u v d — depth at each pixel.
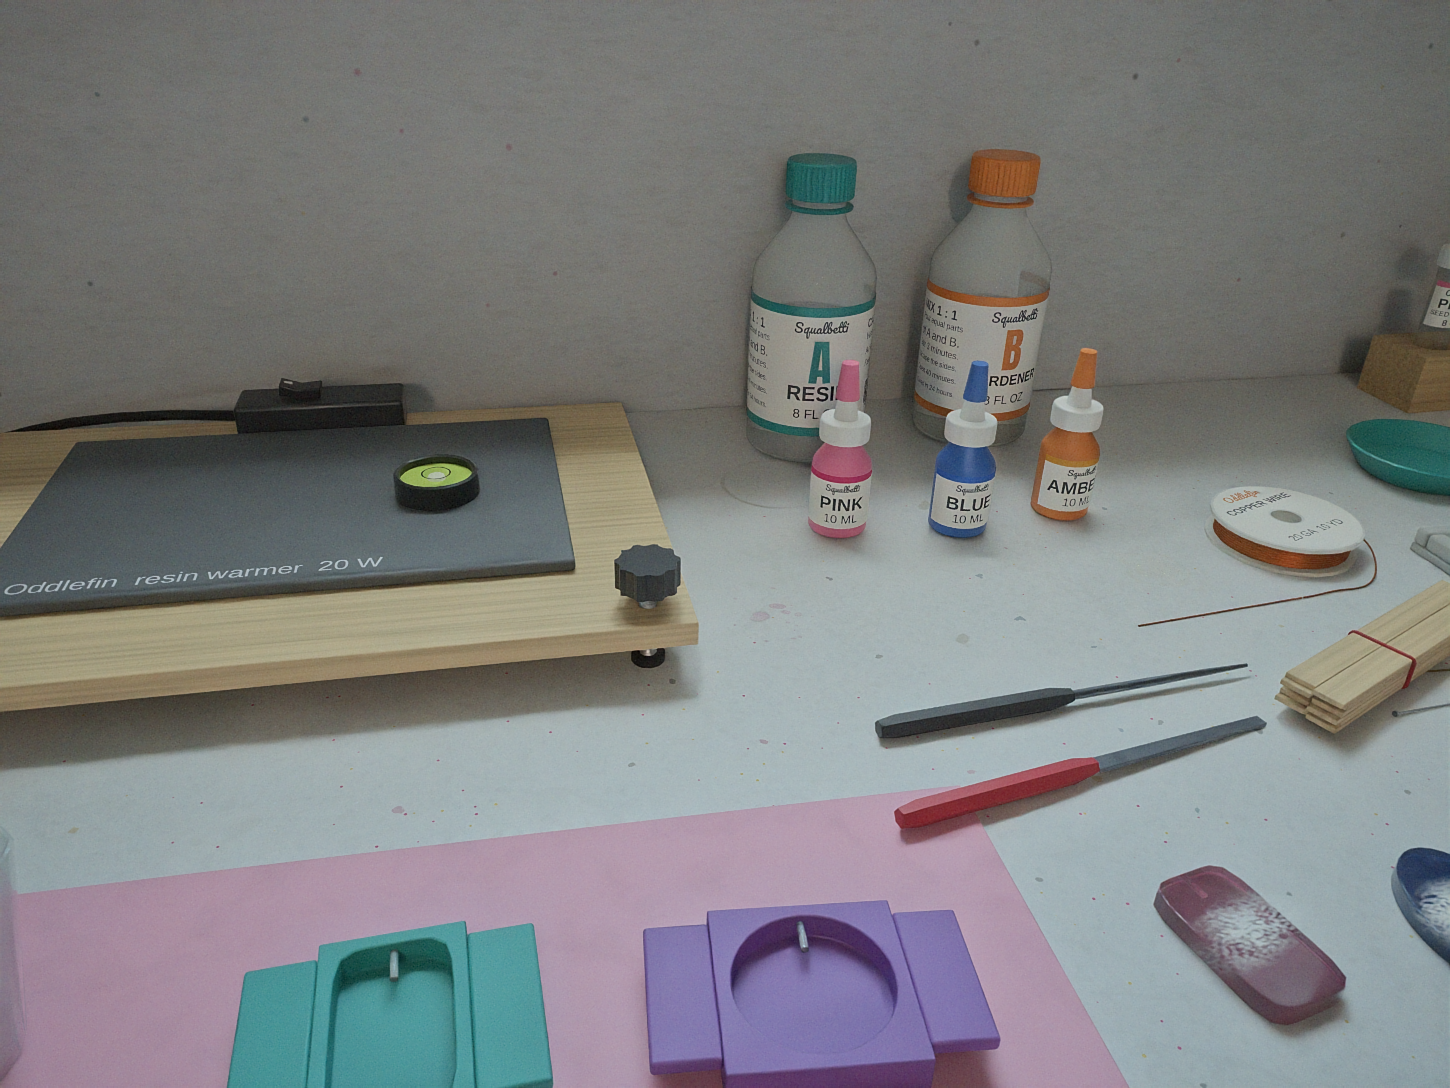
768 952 0.277
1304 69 0.583
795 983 0.269
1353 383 0.661
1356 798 0.341
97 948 0.277
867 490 0.469
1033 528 0.489
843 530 0.472
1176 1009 0.272
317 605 0.376
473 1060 0.241
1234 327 0.649
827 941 0.281
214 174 0.500
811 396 0.521
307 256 0.525
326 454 0.469
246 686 0.349
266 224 0.514
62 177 0.489
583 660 0.392
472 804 0.327
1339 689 0.363
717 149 0.540
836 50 0.530
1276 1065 0.259
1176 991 0.276
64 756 0.341
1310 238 0.631
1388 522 0.504
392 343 0.552
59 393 0.531
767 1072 0.241
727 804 0.330
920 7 0.529
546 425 0.503
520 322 0.560
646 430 0.572
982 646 0.407
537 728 0.358
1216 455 0.564
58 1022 0.259
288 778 0.335
